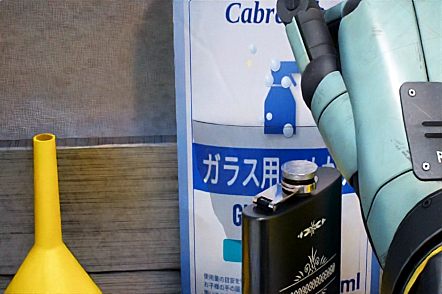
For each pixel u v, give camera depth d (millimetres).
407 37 544
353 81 542
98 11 928
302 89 568
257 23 850
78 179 939
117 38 934
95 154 935
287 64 854
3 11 924
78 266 803
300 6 580
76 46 933
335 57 567
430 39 545
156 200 947
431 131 520
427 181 508
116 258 956
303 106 859
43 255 790
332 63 563
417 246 482
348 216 875
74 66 937
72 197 942
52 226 789
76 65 937
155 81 943
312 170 795
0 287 938
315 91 560
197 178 878
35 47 931
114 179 941
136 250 956
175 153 939
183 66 866
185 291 907
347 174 543
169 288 935
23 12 925
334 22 577
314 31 573
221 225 877
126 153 937
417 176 508
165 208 949
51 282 785
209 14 853
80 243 951
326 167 841
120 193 944
